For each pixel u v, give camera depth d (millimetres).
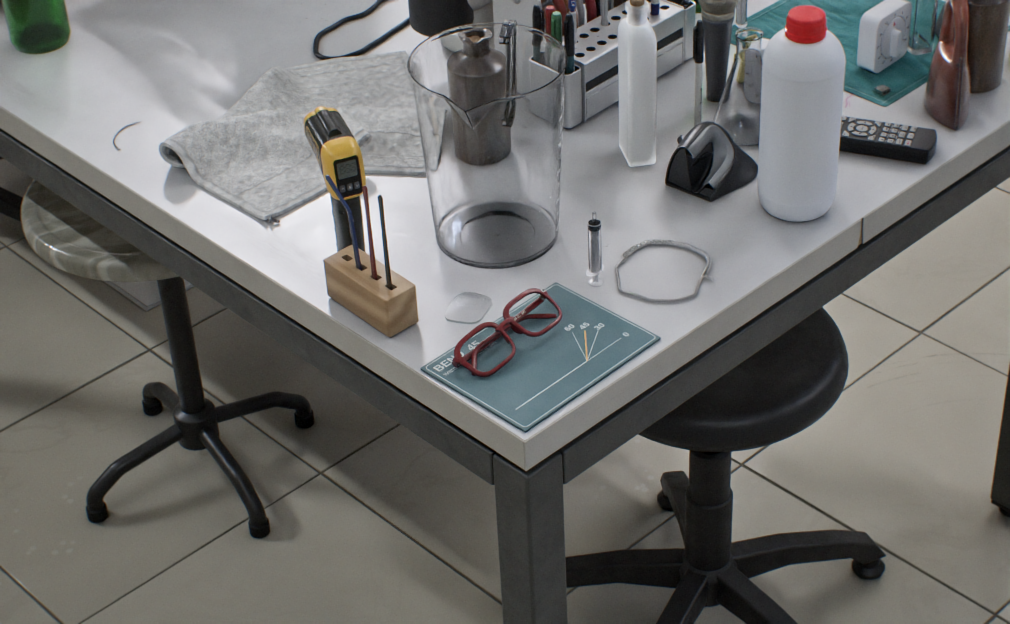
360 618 2617
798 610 2595
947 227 3347
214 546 2749
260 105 2221
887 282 3218
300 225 2056
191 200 2107
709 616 2593
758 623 2438
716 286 1930
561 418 1768
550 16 2141
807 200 1994
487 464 1817
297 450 2919
